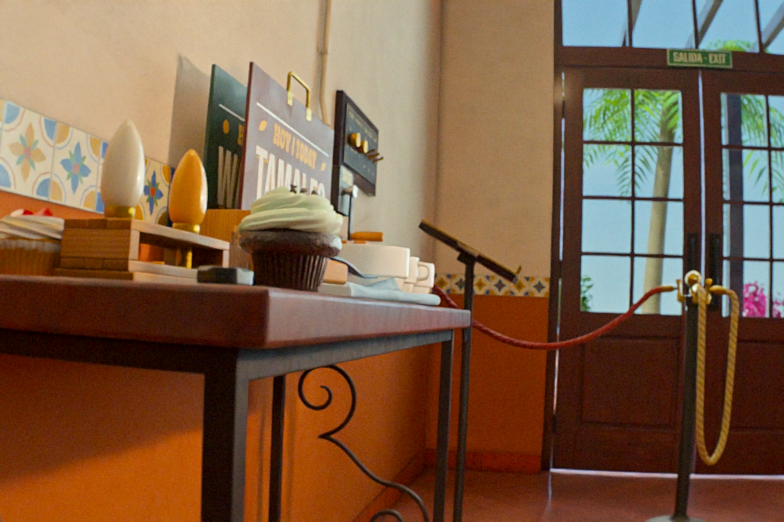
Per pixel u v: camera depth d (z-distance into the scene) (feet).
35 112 2.665
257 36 4.844
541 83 12.585
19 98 2.581
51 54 2.749
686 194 12.227
